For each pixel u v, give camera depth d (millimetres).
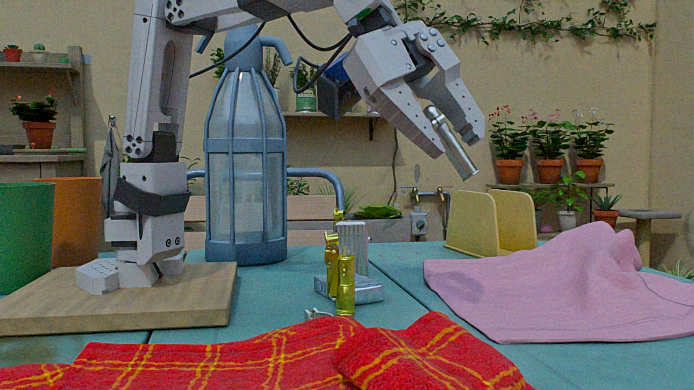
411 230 2666
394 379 250
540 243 856
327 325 357
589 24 3077
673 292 504
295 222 2555
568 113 3159
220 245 682
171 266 557
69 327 427
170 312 437
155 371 324
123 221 501
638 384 339
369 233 2624
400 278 616
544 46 3101
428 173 3020
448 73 415
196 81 2751
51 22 2606
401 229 2653
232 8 441
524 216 733
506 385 268
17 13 2576
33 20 2591
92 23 2640
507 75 3070
